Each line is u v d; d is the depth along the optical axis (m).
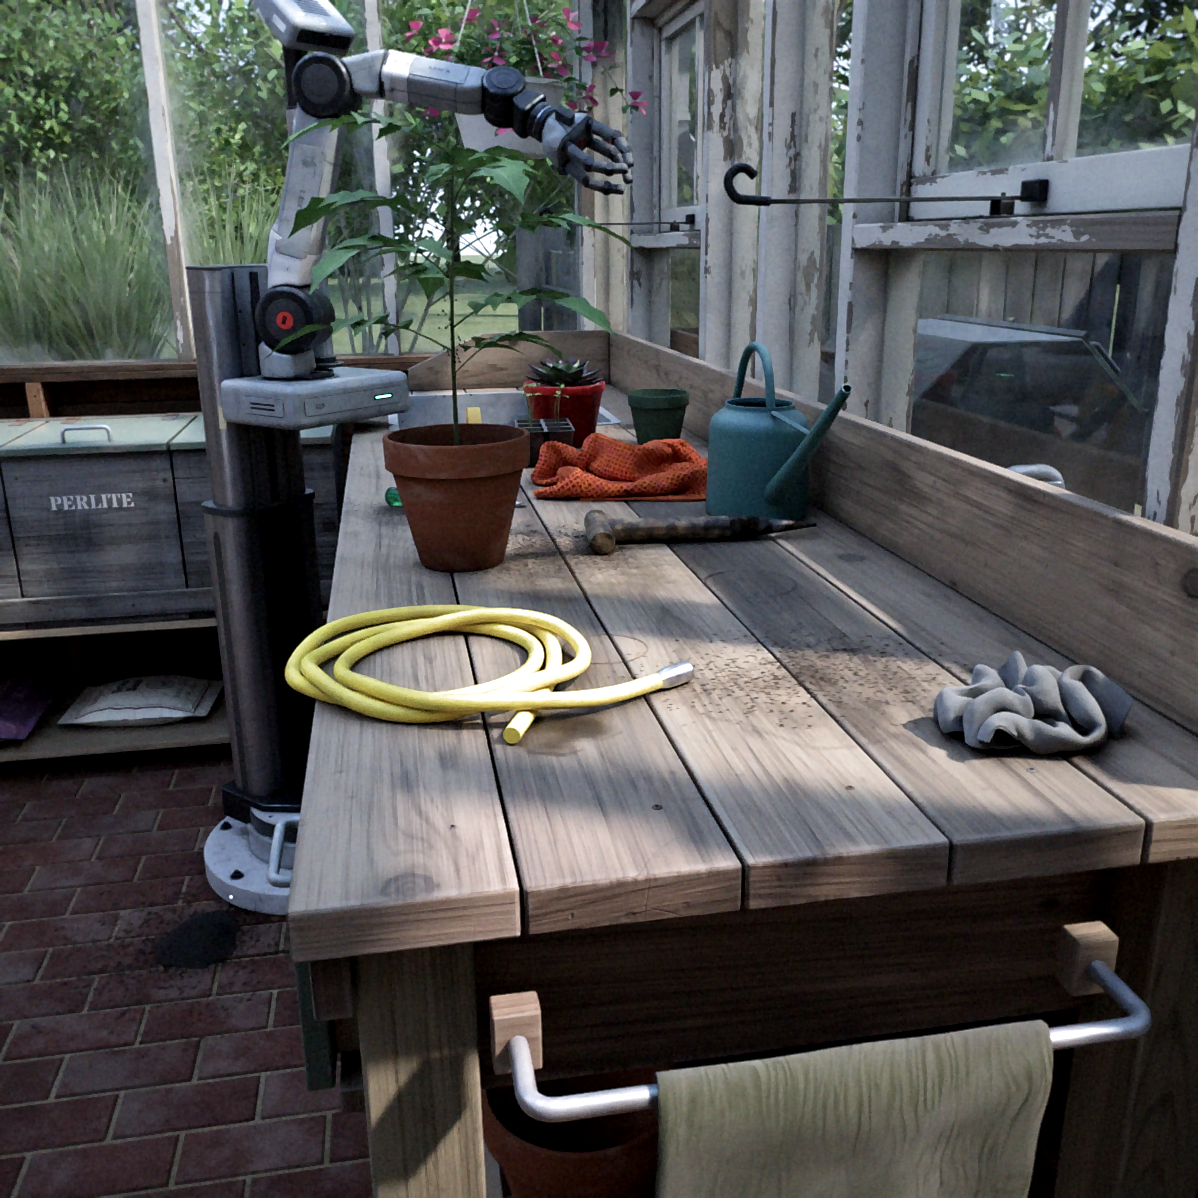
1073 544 0.913
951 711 0.779
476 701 0.801
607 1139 1.265
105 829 2.516
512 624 1.021
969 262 5.097
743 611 1.065
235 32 7.482
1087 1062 0.844
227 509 2.136
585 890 0.619
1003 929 0.800
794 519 1.389
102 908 2.216
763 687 0.882
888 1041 0.624
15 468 2.494
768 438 1.350
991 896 0.789
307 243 1.961
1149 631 0.827
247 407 2.018
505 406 2.640
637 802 0.704
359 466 1.784
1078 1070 0.857
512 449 1.160
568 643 0.985
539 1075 0.765
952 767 0.746
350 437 3.156
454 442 1.205
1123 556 0.851
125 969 2.029
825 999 0.790
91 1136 1.647
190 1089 1.737
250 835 2.310
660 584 1.150
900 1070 0.612
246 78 7.355
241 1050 1.819
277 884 0.896
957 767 0.746
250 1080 1.755
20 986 1.984
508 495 1.188
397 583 1.165
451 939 0.613
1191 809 0.686
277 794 2.328
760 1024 0.786
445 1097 0.691
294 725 2.339
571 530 1.371
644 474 1.568
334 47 2.070
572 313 3.967
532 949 0.735
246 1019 1.893
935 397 2.105
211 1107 1.700
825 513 1.440
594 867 0.632
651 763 0.757
